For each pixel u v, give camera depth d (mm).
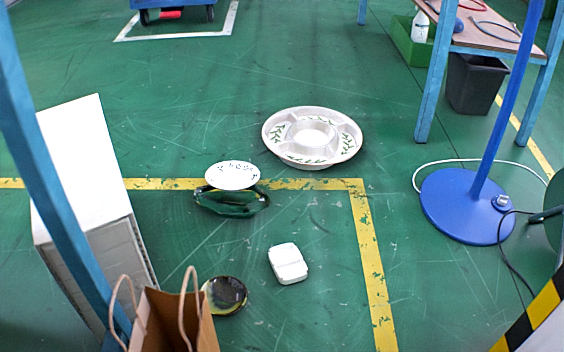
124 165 1283
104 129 814
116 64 1855
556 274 552
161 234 1072
